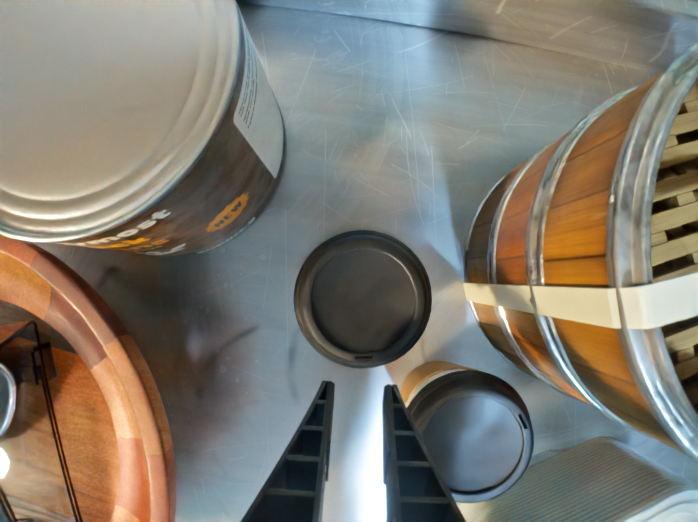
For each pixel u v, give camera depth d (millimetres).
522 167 267
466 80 334
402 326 219
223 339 325
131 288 326
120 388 237
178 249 278
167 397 323
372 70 334
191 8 184
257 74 223
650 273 127
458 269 327
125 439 238
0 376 215
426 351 324
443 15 315
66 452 238
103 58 183
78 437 239
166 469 205
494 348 323
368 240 221
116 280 327
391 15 326
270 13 337
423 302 218
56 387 240
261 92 233
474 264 302
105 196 180
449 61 335
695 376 237
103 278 327
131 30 184
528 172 247
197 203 215
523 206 222
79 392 240
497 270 253
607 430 321
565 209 175
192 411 322
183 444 321
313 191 330
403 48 335
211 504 319
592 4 268
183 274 327
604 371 160
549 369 223
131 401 206
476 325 325
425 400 222
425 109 333
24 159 181
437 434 217
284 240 328
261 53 335
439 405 216
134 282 327
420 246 328
